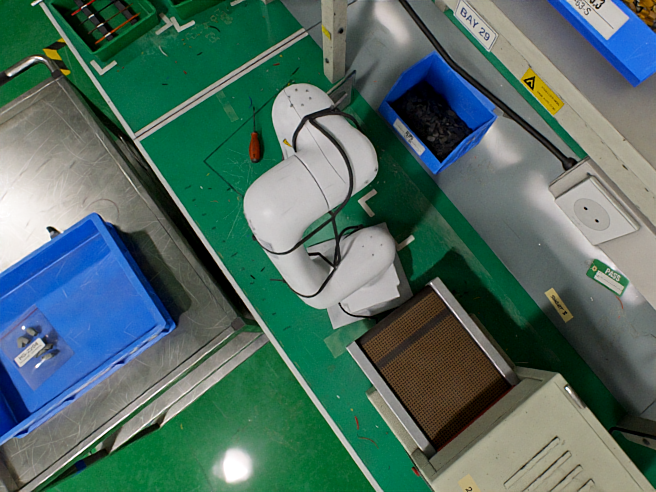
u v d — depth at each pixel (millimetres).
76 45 1024
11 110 962
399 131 939
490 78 1014
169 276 897
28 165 952
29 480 804
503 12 453
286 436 1567
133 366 854
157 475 1532
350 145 453
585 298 895
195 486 1525
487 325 879
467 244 918
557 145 975
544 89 467
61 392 833
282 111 484
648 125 424
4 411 811
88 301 875
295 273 519
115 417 807
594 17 405
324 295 590
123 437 1100
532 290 898
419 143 912
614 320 884
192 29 1037
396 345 754
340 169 450
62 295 877
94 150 961
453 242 919
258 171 953
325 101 477
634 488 587
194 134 972
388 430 831
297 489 1526
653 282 503
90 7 1045
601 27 405
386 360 748
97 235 908
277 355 1634
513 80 1012
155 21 1022
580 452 597
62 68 1913
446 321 764
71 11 1041
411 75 905
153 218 926
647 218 464
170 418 1426
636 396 850
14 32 1955
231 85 1002
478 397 734
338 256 572
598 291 898
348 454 1555
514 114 557
